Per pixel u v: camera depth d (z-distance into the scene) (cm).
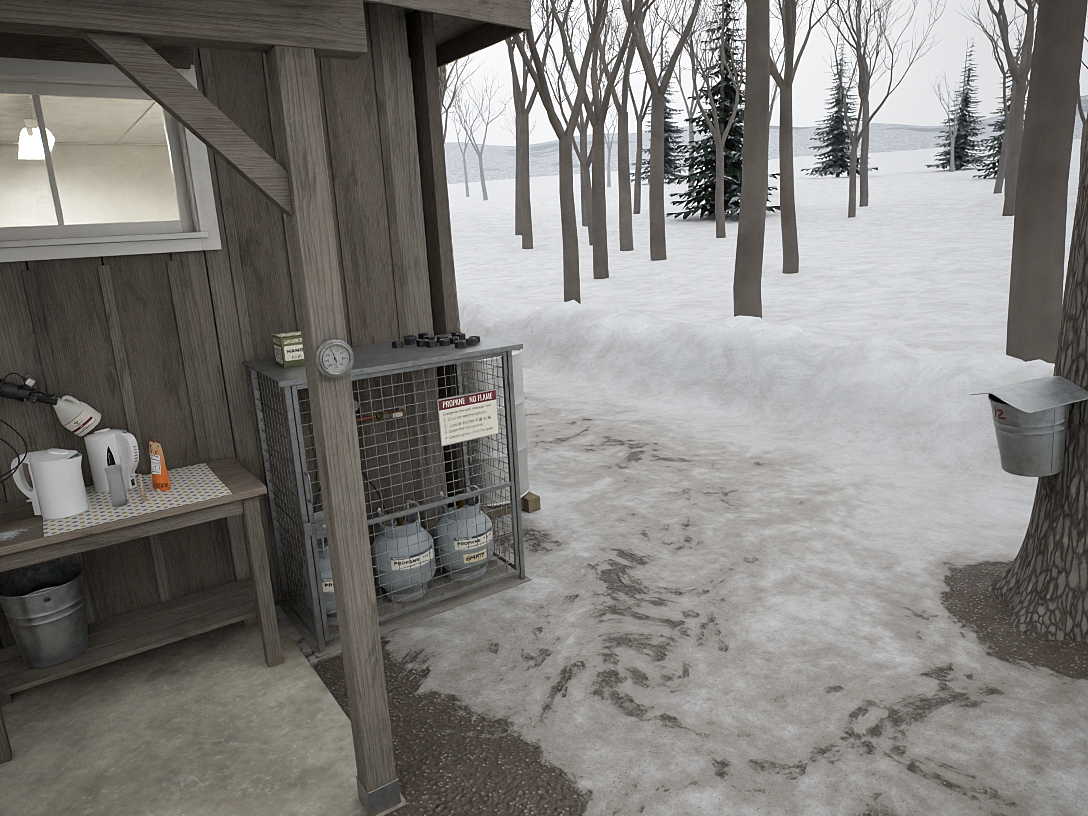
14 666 282.4
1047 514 314.6
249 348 339.6
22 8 151.5
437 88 369.2
